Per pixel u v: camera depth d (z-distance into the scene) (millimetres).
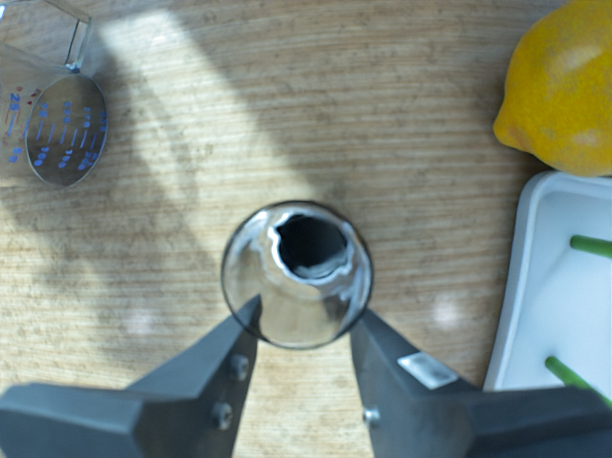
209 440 74
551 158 131
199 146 178
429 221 172
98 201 185
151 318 188
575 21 102
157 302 187
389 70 168
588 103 102
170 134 179
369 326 100
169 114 178
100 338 192
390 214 173
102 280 189
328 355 182
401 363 80
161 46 175
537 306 167
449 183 170
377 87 169
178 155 179
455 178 169
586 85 100
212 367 79
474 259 172
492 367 166
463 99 166
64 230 188
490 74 163
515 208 168
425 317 176
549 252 164
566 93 107
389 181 172
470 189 169
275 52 171
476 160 168
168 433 55
